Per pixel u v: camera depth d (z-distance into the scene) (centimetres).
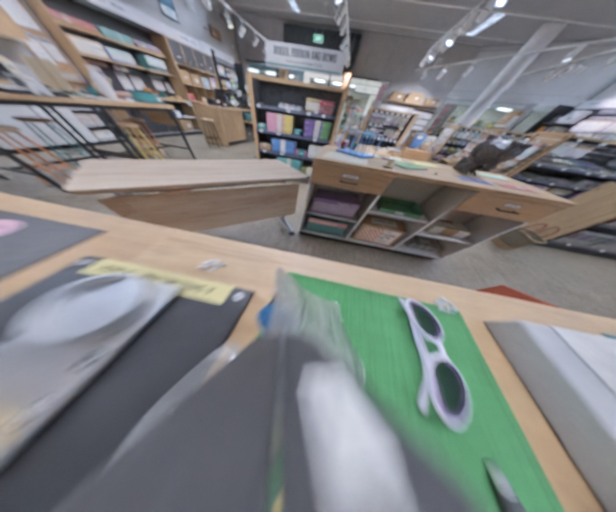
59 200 153.5
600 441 11.6
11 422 9.2
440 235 125.0
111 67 301.8
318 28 481.3
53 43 241.1
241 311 17.0
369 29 471.4
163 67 359.6
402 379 14.7
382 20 419.7
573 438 12.5
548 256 189.3
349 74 530.2
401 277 25.2
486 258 169.6
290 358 5.8
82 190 56.3
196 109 350.6
